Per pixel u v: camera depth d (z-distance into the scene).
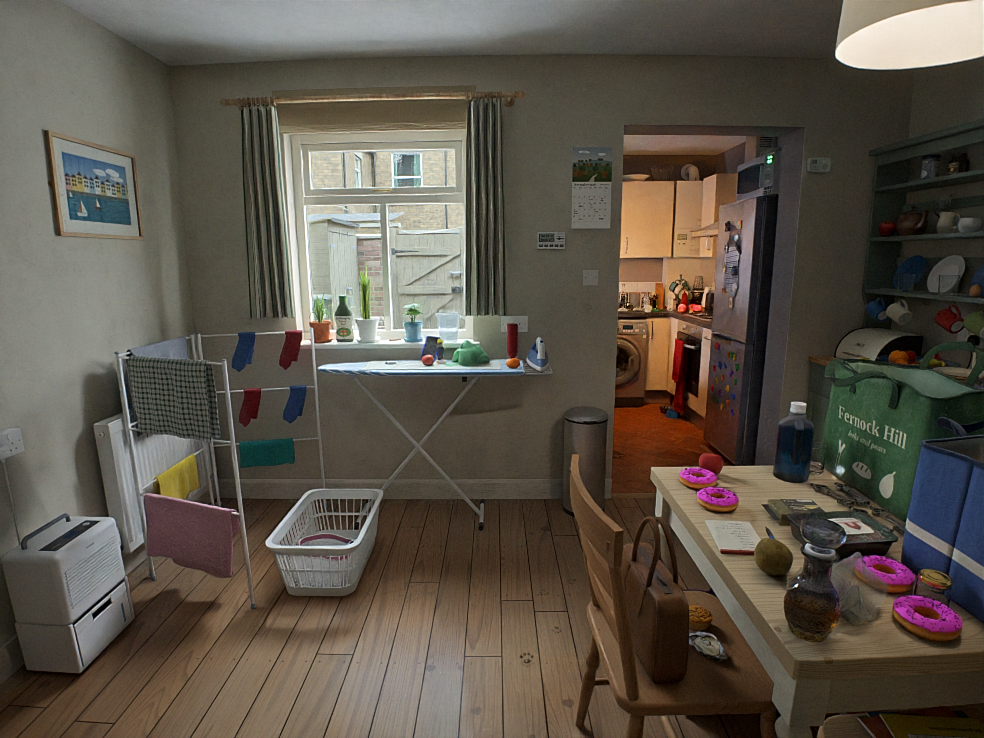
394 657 1.873
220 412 3.084
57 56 1.966
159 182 2.648
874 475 1.376
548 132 2.762
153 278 2.609
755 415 3.439
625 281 5.520
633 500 3.114
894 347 2.544
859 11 1.010
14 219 1.801
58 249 2.005
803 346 2.971
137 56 2.446
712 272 5.364
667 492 1.497
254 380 3.043
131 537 2.279
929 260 2.588
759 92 2.708
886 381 1.333
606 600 1.206
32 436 1.881
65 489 2.033
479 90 2.724
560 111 2.740
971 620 0.904
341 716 1.616
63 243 2.030
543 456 3.116
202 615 2.091
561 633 1.992
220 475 3.162
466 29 2.382
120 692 1.685
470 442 3.103
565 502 2.958
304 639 1.962
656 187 5.026
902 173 2.724
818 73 2.684
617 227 2.854
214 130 2.773
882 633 0.886
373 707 1.652
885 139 2.744
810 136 2.747
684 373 4.541
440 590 2.269
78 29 2.067
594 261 2.891
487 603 2.179
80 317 2.124
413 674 1.792
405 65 2.703
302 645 1.930
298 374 3.033
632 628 1.249
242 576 2.366
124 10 2.077
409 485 3.144
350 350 3.003
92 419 2.189
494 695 1.700
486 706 1.656
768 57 2.673
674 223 5.132
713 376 3.850
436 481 3.142
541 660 1.854
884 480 1.335
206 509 2.102
